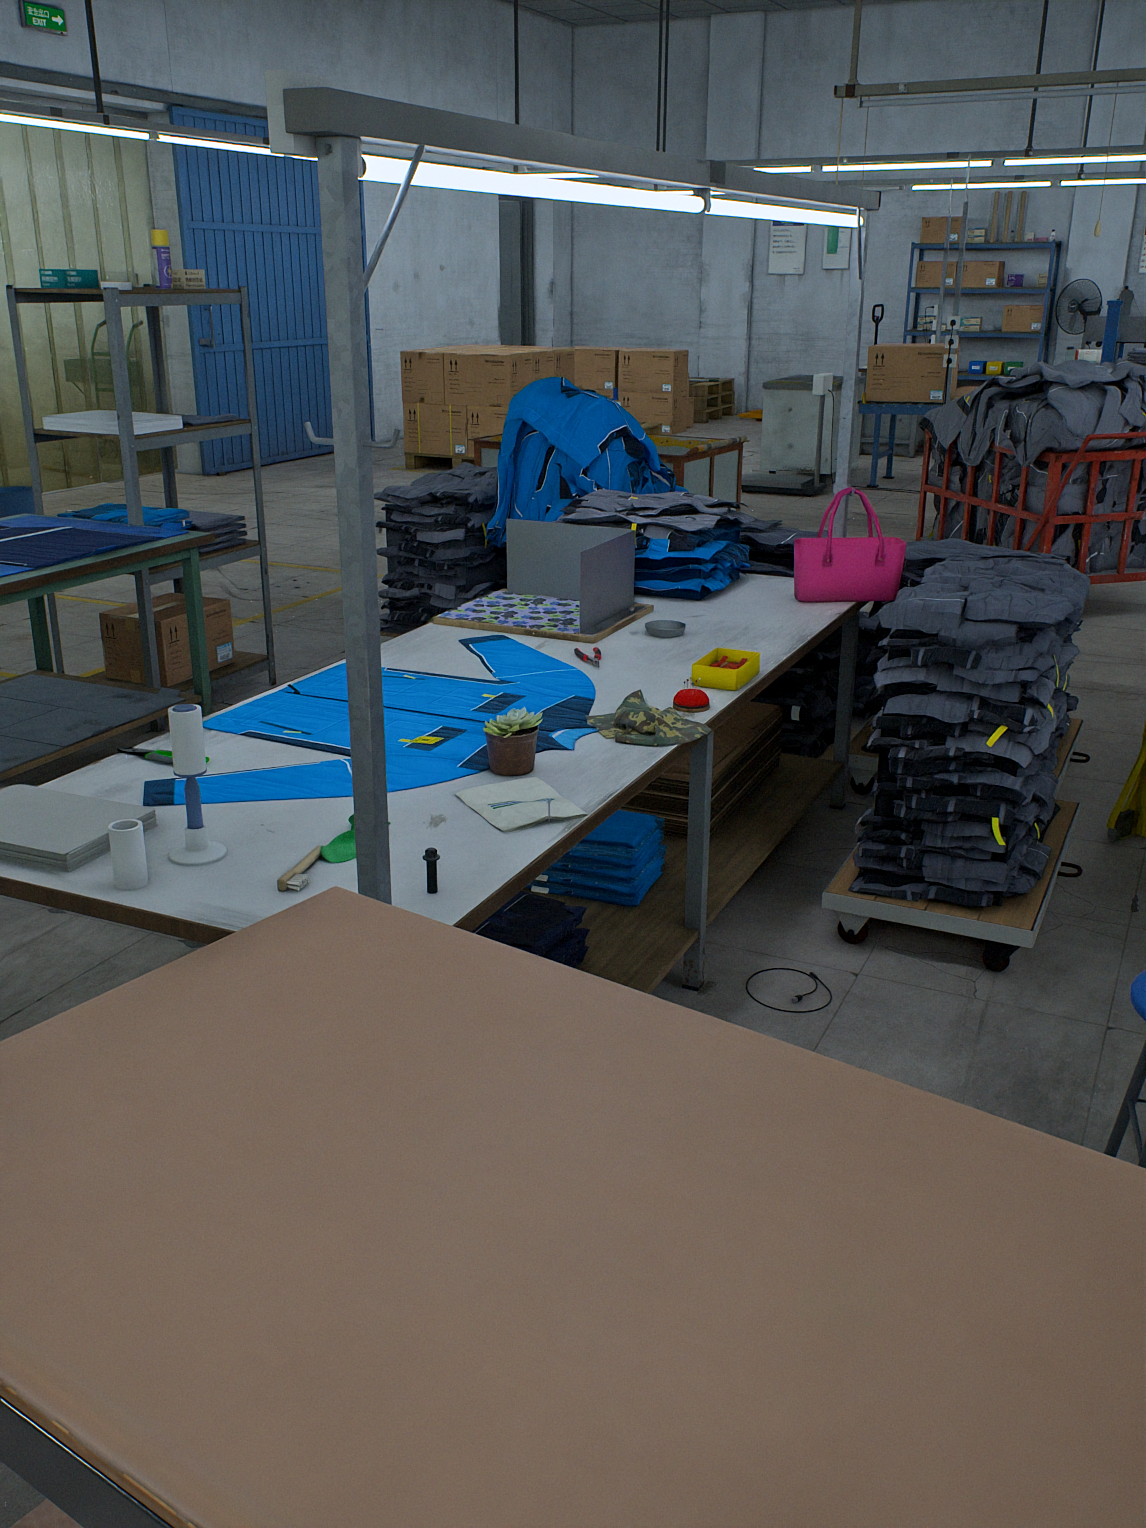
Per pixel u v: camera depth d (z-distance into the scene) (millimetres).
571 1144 1296
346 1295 1107
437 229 13727
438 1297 1105
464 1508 921
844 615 3857
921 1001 3233
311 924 1725
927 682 3249
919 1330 1075
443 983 1584
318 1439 974
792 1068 1420
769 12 14742
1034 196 14212
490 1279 1124
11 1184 1240
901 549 3924
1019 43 13874
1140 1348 1061
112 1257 1150
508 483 5354
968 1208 1213
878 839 3439
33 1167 1263
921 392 10515
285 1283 1120
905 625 3219
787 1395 1013
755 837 3738
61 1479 1004
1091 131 13734
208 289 4986
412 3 12822
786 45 14766
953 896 3352
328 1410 998
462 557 5637
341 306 1704
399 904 2078
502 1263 1142
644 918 3269
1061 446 6263
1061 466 6391
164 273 4842
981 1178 1253
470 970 1614
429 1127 1320
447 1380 1024
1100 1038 3086
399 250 13184
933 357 10405
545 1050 1450
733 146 15175
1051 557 4125
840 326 15382
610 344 16553
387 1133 1311
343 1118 1334
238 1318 1084
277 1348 1054
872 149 14713
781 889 3809
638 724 2835
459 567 5657
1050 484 6366
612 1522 912
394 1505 924
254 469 5379
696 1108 1352
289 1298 1104
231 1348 1054
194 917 2035
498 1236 1174
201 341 10792
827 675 4709
